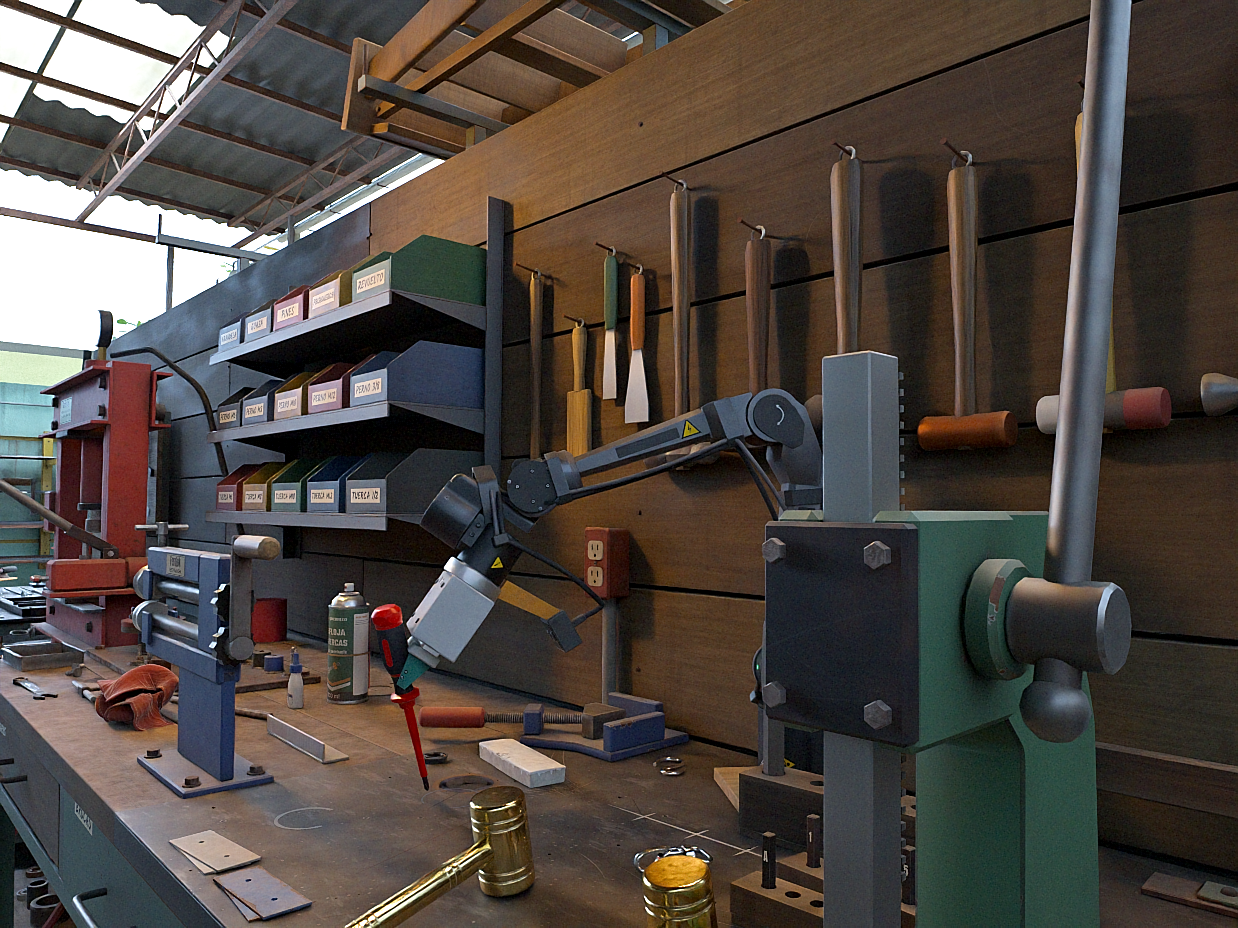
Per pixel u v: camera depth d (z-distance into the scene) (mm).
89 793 1006
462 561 967
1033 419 901
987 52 950
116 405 2175
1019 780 440
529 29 1538
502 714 1215
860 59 1066
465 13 1437
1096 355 393
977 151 954
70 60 6515
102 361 2405
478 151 1679
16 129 7785
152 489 2988
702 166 1252
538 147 1539
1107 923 675
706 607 1219
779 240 1148
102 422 2137
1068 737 358
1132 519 830
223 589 985
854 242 1018
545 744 1172
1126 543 833
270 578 2350
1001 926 444
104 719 1264
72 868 1177
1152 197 826
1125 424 808
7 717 1434
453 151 1800
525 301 1551
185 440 2925
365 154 8109
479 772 1065
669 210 1298
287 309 1777
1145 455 823
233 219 9664
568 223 1470
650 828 881
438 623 902
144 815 901
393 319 1671
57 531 2589
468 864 694
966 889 458
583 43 1616
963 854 460
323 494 1630
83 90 6914
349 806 939
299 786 1004
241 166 8442
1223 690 770
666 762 1112
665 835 863
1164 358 814
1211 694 777
